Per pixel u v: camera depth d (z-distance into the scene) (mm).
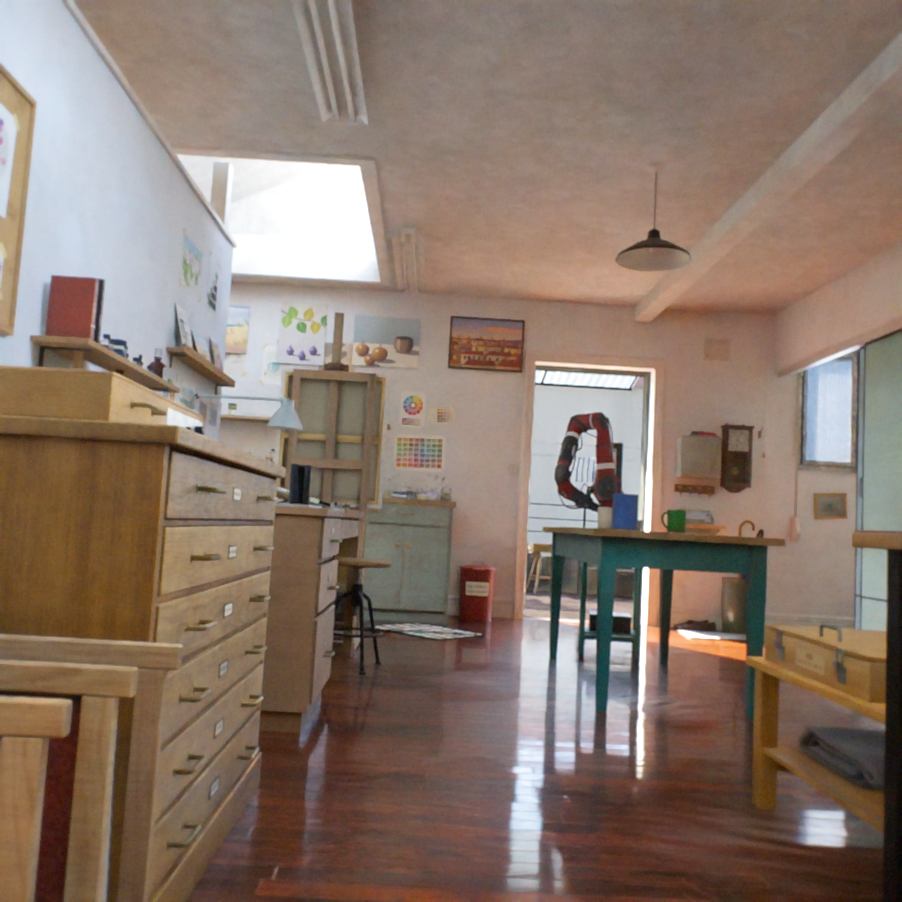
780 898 1734
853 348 5944
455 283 6693
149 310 3380
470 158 4399
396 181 4752
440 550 6143
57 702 819
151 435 1309
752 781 2359
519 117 3930
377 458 5005
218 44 3462
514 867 1813
